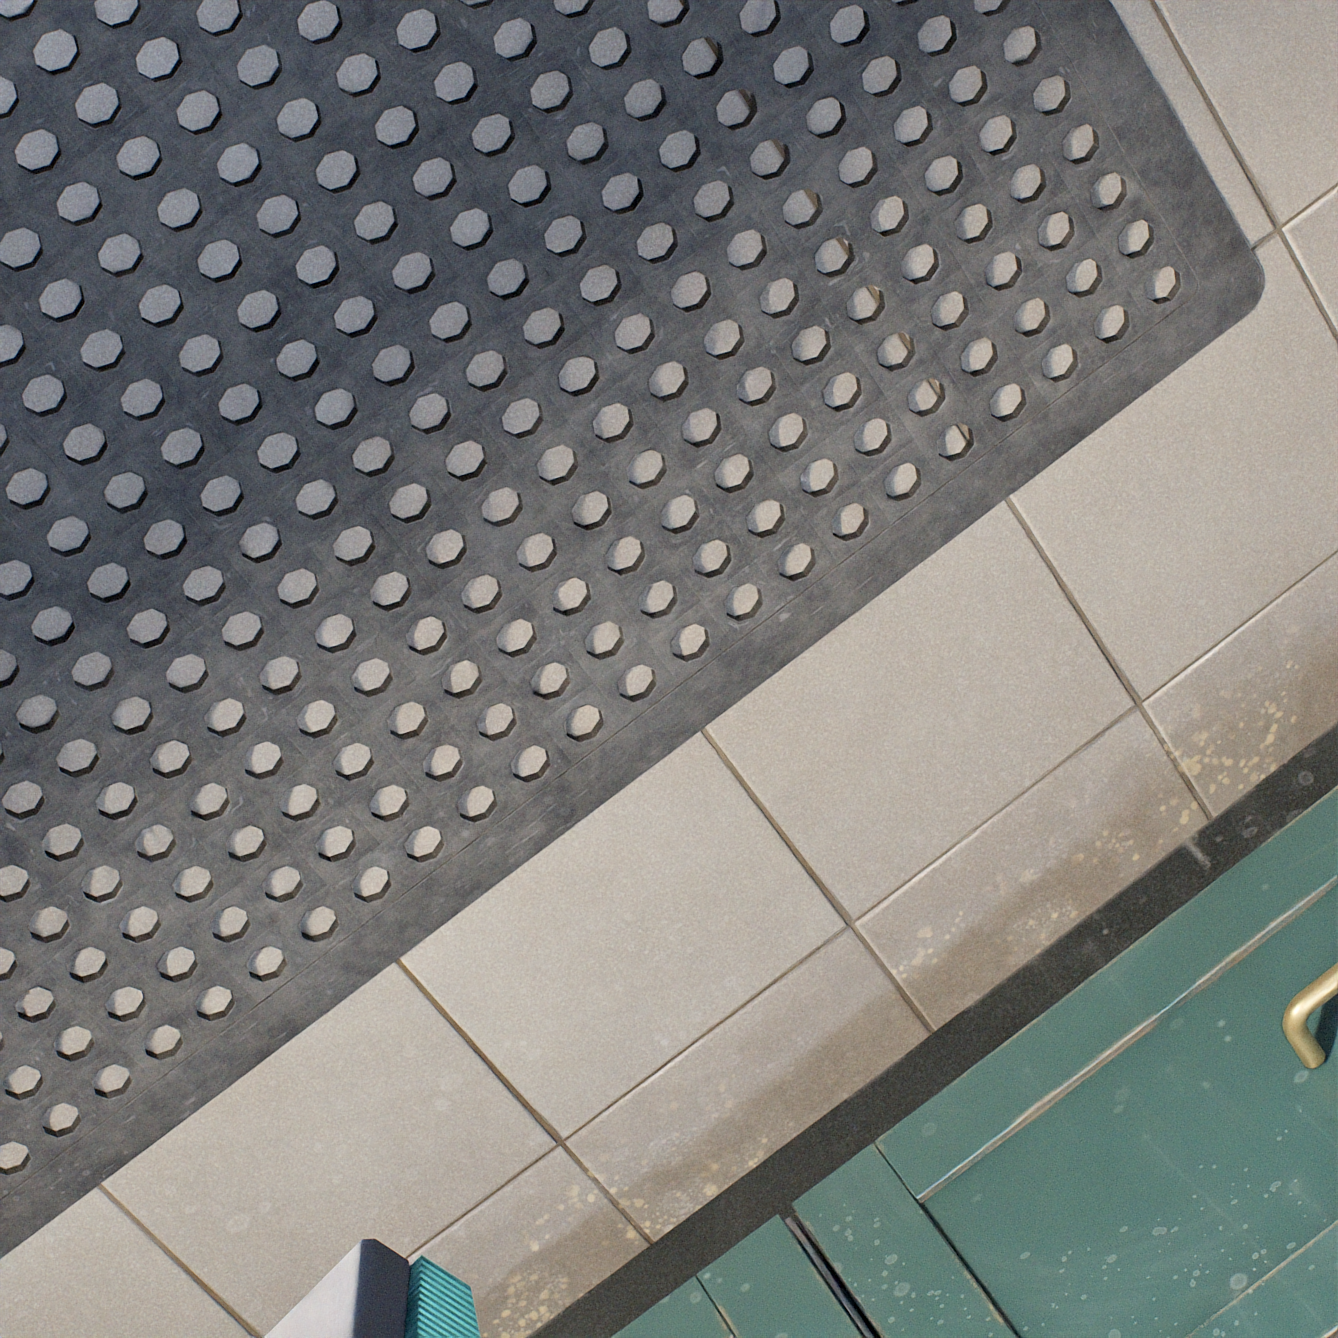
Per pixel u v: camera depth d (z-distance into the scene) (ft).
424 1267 0.377
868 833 6.253
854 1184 6.036
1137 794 6.441
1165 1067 5.874
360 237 5.344
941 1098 6.071
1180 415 6.077
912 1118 6.074
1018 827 6.372
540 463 5.659
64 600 5.431
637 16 5.324
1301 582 6.354
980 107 5.615
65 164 5.098
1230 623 6.334
